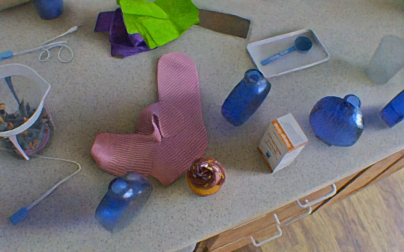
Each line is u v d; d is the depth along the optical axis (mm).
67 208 667
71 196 677
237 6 901
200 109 768
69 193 679
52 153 707
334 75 842
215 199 700
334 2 943
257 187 717
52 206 665
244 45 852
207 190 667
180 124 746
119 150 718
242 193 709
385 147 778
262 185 719
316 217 1650
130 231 662
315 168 743
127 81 787
